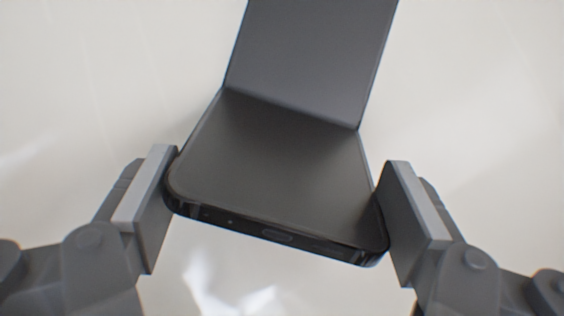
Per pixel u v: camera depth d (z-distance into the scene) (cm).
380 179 11.7
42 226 15.4
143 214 8.2
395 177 10.4
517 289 7.6
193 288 16.3
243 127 12.9
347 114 16.2
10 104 15.2
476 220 17.9
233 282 16.5
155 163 9.7
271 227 9.1
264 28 15.7
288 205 10.0
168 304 16.1
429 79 17.4
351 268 17.2
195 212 9.0
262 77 15.7
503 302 7.3
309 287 16.9
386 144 17.2
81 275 6.5
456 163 17.7
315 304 17.0
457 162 17.7
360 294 17.2
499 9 17.8
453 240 8.7
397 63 17.2
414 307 8.7
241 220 9.1
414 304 8.9
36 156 15.3
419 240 8.6
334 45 16.0
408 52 17.3
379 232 10.3
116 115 15.7
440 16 17.4
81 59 15.5
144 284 16.0
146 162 9.7
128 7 15.7
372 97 17.1
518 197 18.1
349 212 10.7
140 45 15.8
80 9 15.4
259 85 15.7
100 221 7.6
